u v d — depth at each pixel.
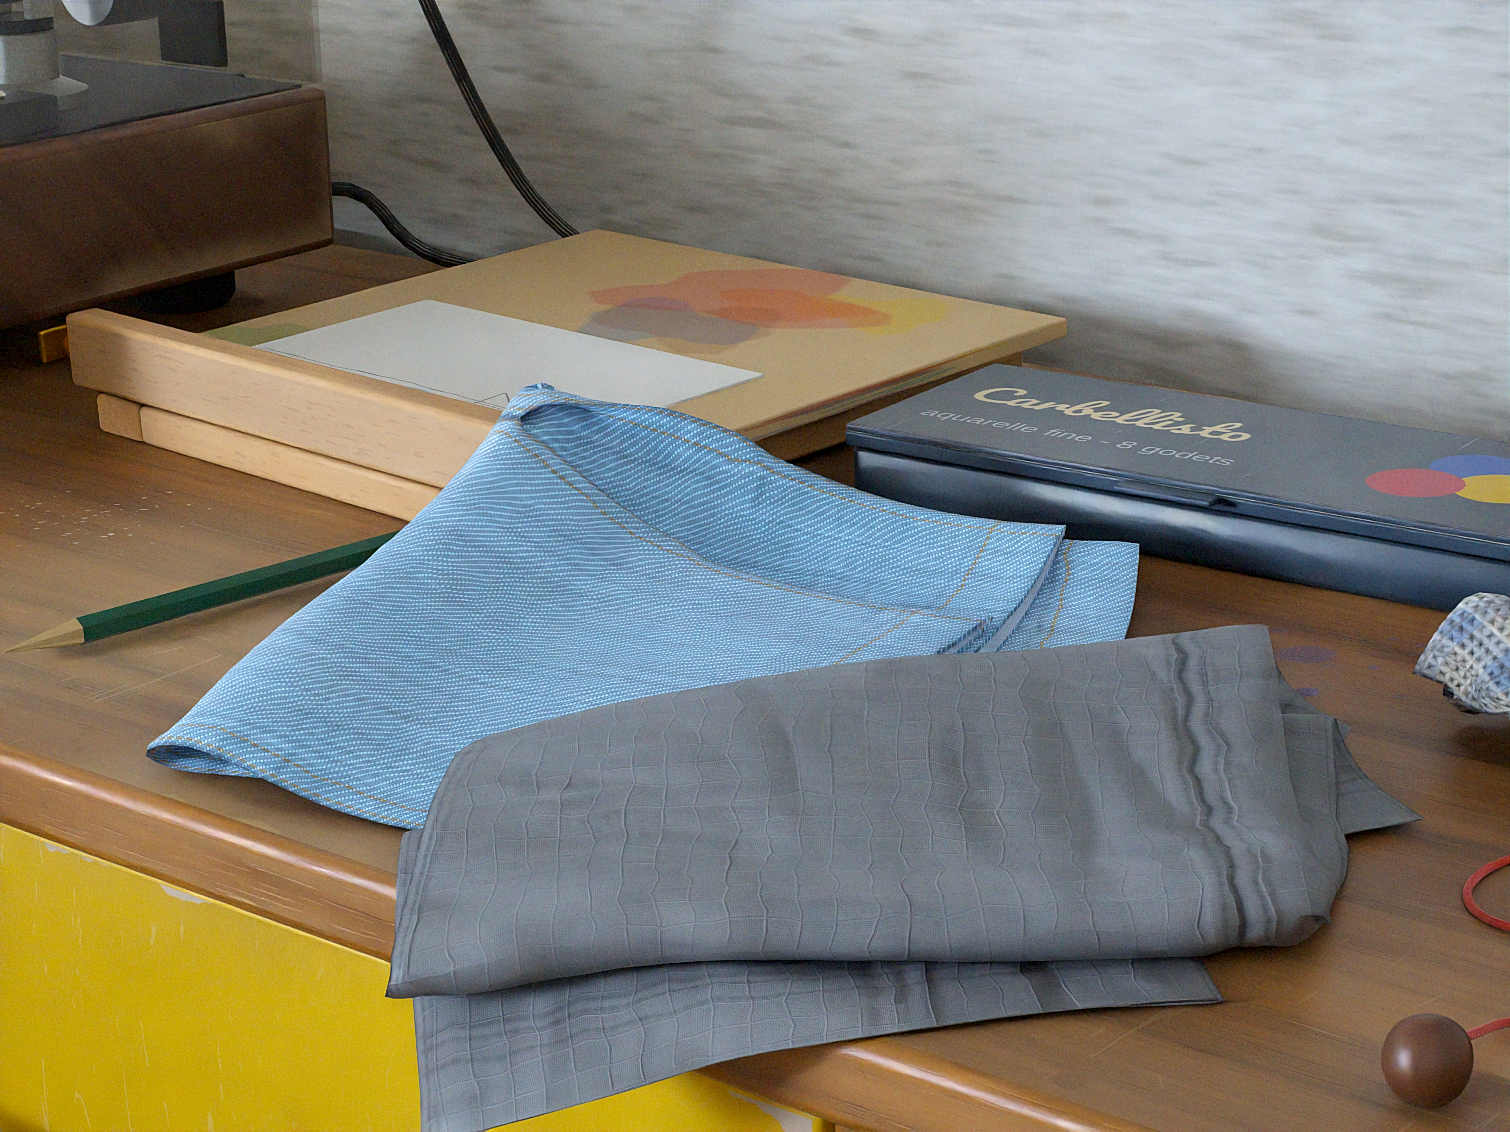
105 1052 0.732
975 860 0.607
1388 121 0.946
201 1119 0.715
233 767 0.694
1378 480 0.812
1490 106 0.924
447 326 0.992
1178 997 0.578
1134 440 0.852
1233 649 0.680
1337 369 0.979
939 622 0.753
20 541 0.863
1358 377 0.975
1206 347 1.007
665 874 0.603
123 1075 0.730
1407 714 0.717
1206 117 0.985
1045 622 0.766
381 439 0.866
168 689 0.750
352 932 0.651
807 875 0.599
